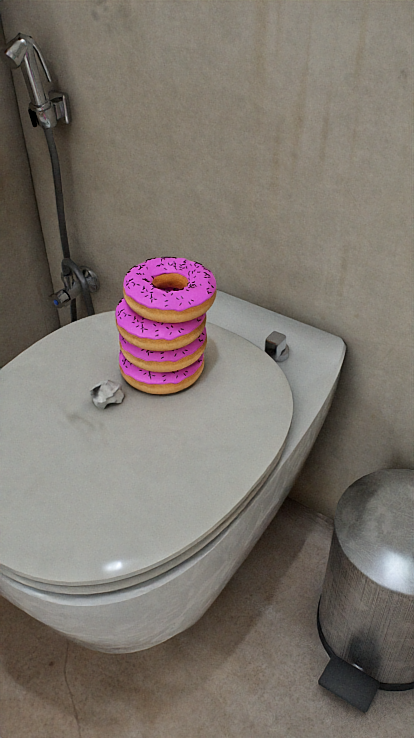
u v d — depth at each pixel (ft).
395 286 2.926
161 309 2.436
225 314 3.401
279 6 2.531
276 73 2.687
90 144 3.486
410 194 2.652
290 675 3.417
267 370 2.865
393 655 3.137
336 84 2.574
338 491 3.915
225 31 2.710
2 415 2.683
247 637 3.564
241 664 3.461
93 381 2.811
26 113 3.627
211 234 3.360
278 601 3.711
